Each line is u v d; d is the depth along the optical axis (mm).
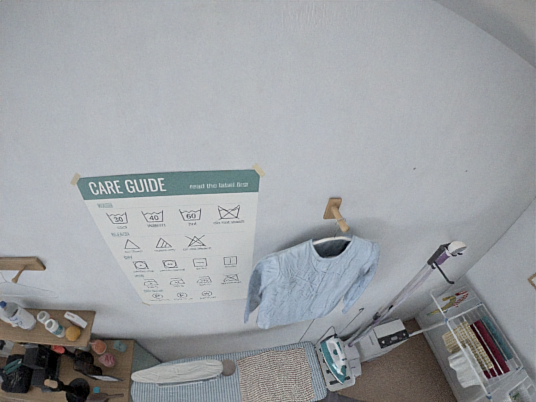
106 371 1021
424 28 384
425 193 779
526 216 1173
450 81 481
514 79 487
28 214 501
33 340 724
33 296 769
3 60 259
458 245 841
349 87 468
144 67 363
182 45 354
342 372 1090
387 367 1884
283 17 351
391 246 989
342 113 511
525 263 1173
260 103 464
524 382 1021
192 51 365
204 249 745
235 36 362
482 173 774
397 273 1232
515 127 628
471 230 1115
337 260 761
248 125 493
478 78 479
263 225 722
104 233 613
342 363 1095
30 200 476
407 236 963
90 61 325
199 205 617
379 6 350
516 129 636
